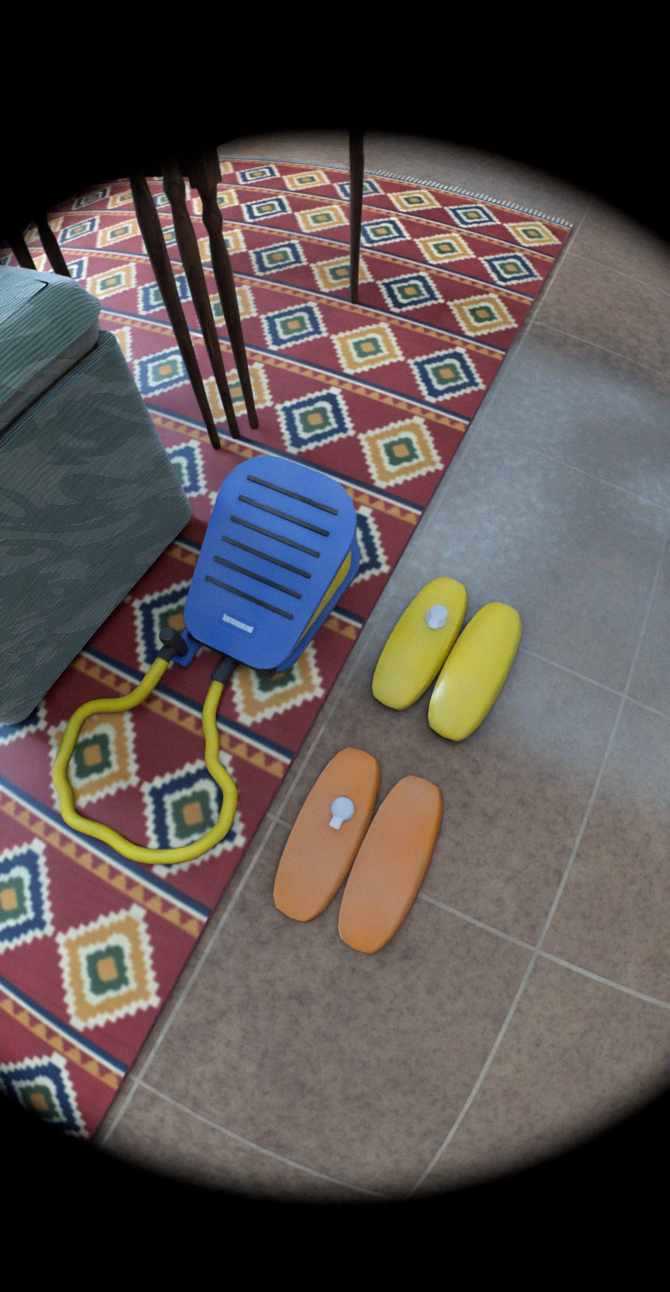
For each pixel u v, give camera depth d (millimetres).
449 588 613
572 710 584
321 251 893
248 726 576
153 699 588
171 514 602
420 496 682
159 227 406
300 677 595
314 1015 479
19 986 479
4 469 368
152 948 496
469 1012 477
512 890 518
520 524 672
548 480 698
